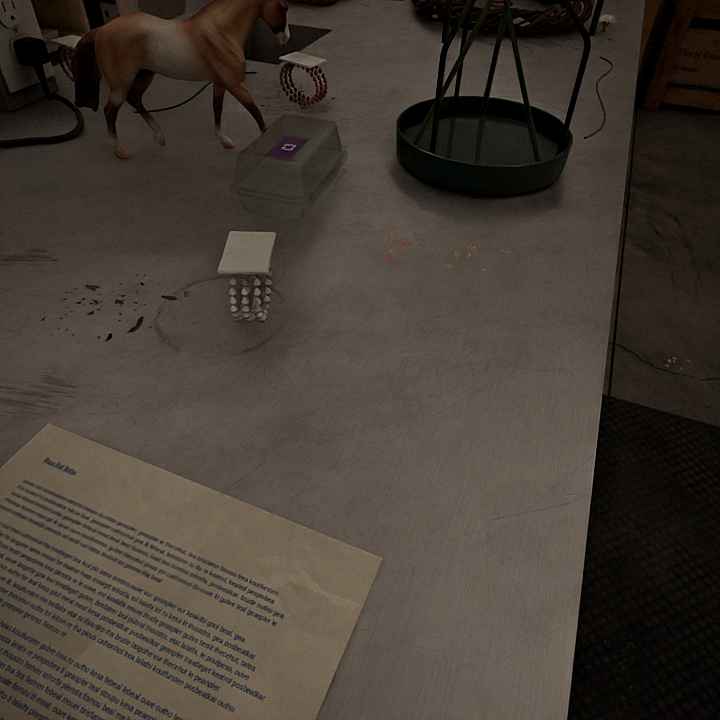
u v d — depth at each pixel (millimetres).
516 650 252
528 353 392
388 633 256
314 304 424
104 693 235
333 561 279
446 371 377
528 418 349
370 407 352
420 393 362
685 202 2428
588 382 373
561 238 500
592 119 699
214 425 339
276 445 330
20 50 636
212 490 306
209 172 572
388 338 399
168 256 464
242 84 545
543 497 309
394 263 465
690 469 1416
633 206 2391
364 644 252
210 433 335
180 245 476
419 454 328
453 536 291
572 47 916
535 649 253
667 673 1076
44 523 289
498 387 368
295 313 416
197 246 476
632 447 1461
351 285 442
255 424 340
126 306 417
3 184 543
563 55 883
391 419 346
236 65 530
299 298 429
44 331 395
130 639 250
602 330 411
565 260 475
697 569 1227
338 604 264
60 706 231
